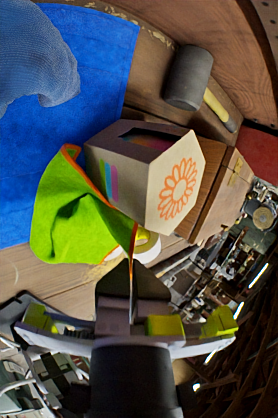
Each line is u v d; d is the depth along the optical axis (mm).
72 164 140
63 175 153
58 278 245
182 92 168
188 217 264
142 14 87
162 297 109
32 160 136
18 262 179
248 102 283
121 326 90
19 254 175
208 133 327
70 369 160
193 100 173
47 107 117
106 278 120
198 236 259
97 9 66
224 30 83
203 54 134
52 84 62
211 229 298
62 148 135
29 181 144
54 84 63
